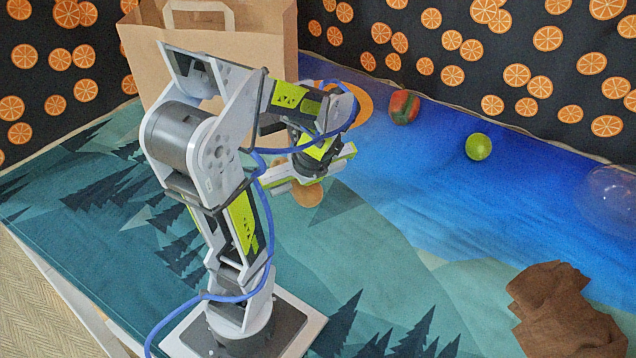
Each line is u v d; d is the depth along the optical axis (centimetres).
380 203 86.9
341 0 112.6
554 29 88.0
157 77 87.3
